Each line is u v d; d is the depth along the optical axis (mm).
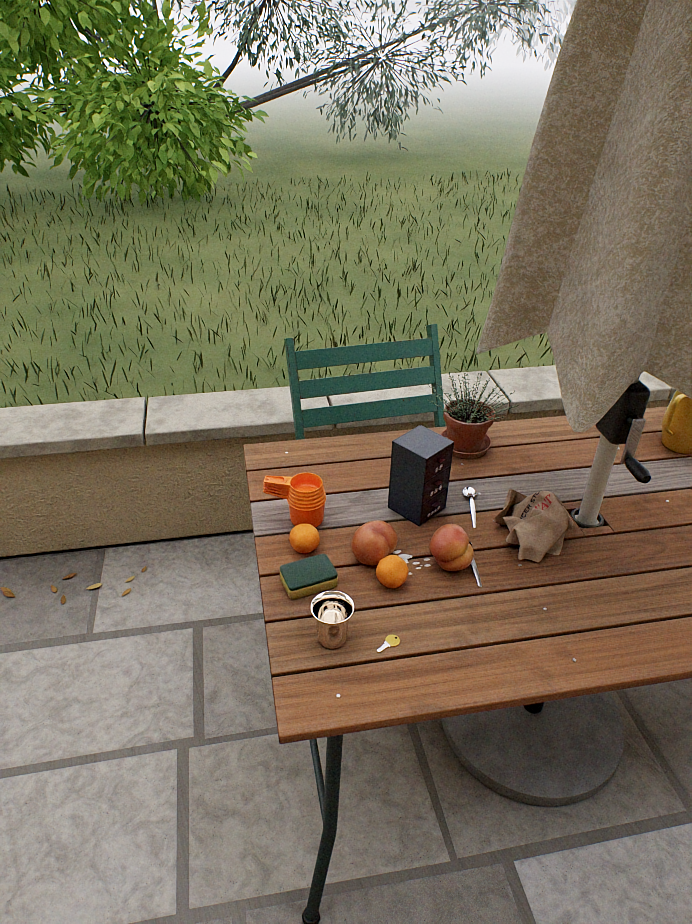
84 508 2291
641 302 948
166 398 2329
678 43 811
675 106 831
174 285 4469
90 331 3774
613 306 946
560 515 1326
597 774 1669
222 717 1853
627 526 1408
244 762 1748
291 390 1830
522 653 1136
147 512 2348
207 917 1458
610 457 1321
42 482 2202
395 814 1644
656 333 1012
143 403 2297
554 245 1083
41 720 1839
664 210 886
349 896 1494
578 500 1485
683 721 1862
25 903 1473
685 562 1322
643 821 1639
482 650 1140
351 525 1404
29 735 1802
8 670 1970
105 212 5778
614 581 1277
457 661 1120
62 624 2114
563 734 1742
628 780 1722
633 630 1180
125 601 2195
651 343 1019
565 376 1064
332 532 1380
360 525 1408
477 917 1464
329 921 1454
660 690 1944
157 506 2342
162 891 1497
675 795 1692
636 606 1226
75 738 1796
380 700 1057
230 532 2493
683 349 1004
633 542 1368
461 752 1722
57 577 2280
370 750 1780
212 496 2361
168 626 2115
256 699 1901
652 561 1323
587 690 1086
